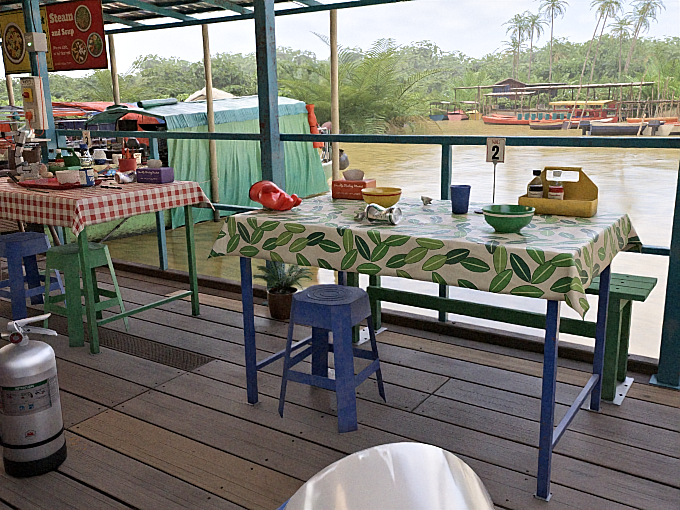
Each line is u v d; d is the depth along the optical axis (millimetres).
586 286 1781
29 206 3010
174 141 8528
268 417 2387
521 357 2896
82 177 2962
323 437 2237
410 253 1918
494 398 2505
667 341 2560
